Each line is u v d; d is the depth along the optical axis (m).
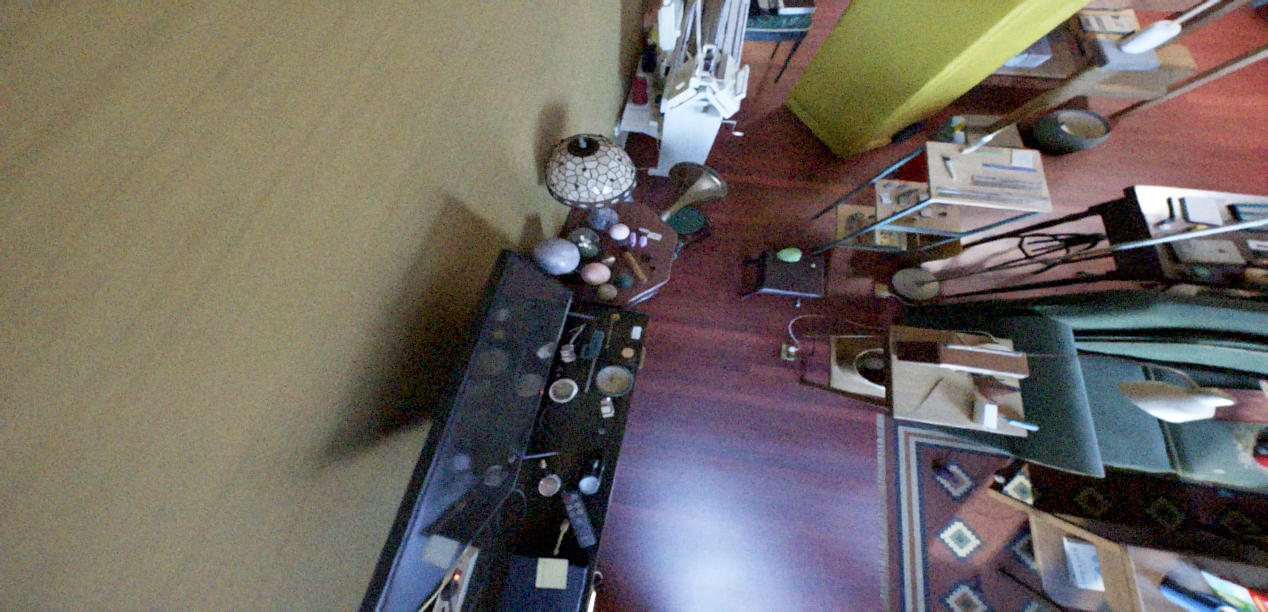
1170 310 0.819
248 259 0.277
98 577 0.232
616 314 0.898
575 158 0.720
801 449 1.457
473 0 0.474
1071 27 1.995
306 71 0.289
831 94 1.802
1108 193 1.840
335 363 0.382
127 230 0.211
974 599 1.259
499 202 0.679
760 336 1.633
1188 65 1.705
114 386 0.220
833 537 1.344
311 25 0.285
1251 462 1.025
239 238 0.268
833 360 1.382
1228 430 1.057
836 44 1.642
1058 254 1.727
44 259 0.184
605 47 1.199
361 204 0.370
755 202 1.896
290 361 0.331
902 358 0.985
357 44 0.327
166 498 0.259
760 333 1.638
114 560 0.238
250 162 0.265
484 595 0.705
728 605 1.281
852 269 1.737
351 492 0.451
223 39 0.234
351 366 0.405
